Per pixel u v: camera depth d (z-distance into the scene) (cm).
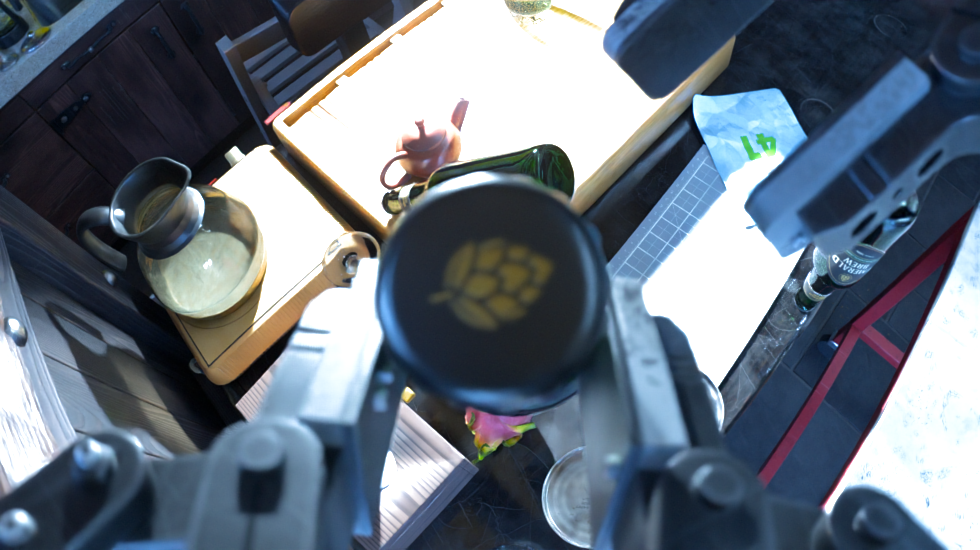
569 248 6.4
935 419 57.0
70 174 134.8
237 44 88.9
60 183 133.7
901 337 127.3
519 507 56.7
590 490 7.9
